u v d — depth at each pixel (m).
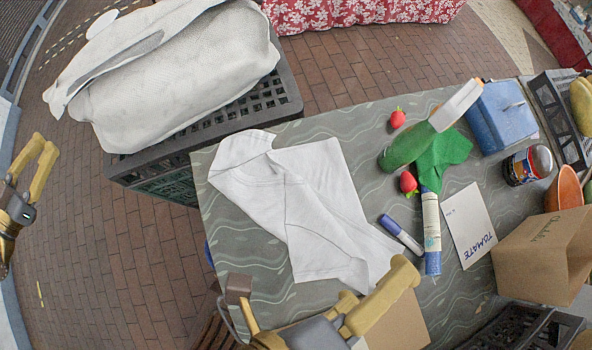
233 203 0.398
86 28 1.798
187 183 0.707
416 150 0.318
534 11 1.985
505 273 0.330
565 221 0.243
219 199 0.399
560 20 1.491
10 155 1.283
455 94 0.212
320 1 1.329
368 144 0.433
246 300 0.173
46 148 0.201
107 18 0.964
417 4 1.490
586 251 0.211
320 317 0.137
